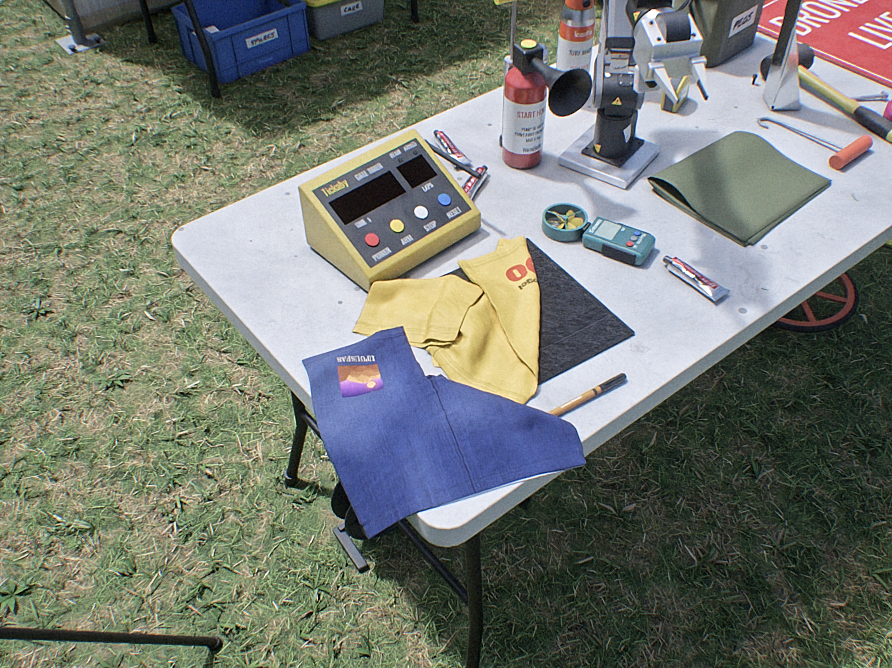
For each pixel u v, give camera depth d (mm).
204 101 3176
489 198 1561
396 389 1240
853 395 2184
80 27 3467
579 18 1646
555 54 3417
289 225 1514
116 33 3571
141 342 2355
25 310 2429
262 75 3319
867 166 1618
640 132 1703
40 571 1883
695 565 1869
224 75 3260
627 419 1242
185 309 2442
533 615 1803
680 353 1296
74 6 3418
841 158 1594
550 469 1151
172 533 1945
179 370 2284
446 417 1191
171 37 3525
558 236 1468
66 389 2242
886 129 1664
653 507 1981
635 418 1259
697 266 1430
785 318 2372
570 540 1924
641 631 1777
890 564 1876
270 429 2146
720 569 1872
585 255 1452
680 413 2156
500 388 1243
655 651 1748
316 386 1234
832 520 1953
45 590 1852
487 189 1580
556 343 1307
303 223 1517
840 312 2304
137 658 1730
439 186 1461
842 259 1440
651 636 1769
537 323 1317
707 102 1776
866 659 1732
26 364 2303
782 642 1758
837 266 1441
